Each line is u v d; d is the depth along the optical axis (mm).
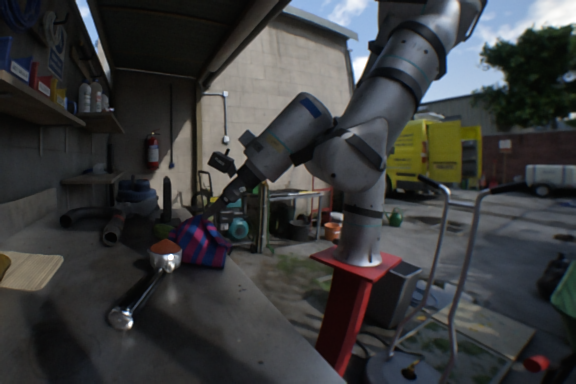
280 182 3145
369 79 286
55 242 562
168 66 2689
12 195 631
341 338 505
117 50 2342
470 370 420
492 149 3733
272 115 3120
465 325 631
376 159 256
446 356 532
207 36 1882
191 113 3008
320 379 147
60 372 173
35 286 335
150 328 259
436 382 422
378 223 490
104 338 235
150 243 585
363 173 268
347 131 280
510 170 3219
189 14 1589
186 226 538
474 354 470
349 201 551
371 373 596
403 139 3974
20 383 149
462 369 441
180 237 508
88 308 296
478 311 668
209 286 364
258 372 174
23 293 312
